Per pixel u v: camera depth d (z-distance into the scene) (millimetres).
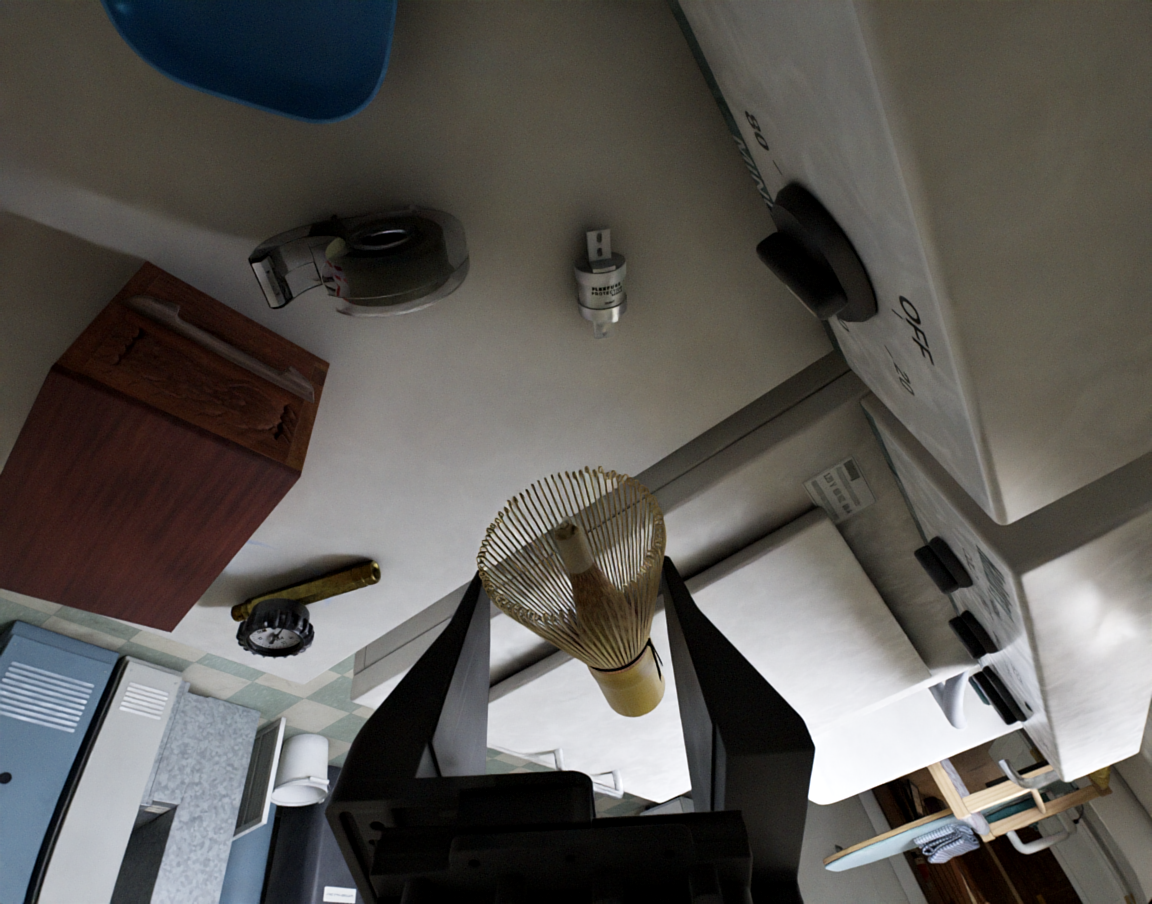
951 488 368
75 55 236
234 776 2118
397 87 265
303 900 2343
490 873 119
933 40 135
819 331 398
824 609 619
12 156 255
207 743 2105
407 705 150
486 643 195
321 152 277
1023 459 250
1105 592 360
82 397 229
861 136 165
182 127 260
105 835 1624
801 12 152
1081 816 1752
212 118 260
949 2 130
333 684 2296
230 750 2157
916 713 1448
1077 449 253
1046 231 175
